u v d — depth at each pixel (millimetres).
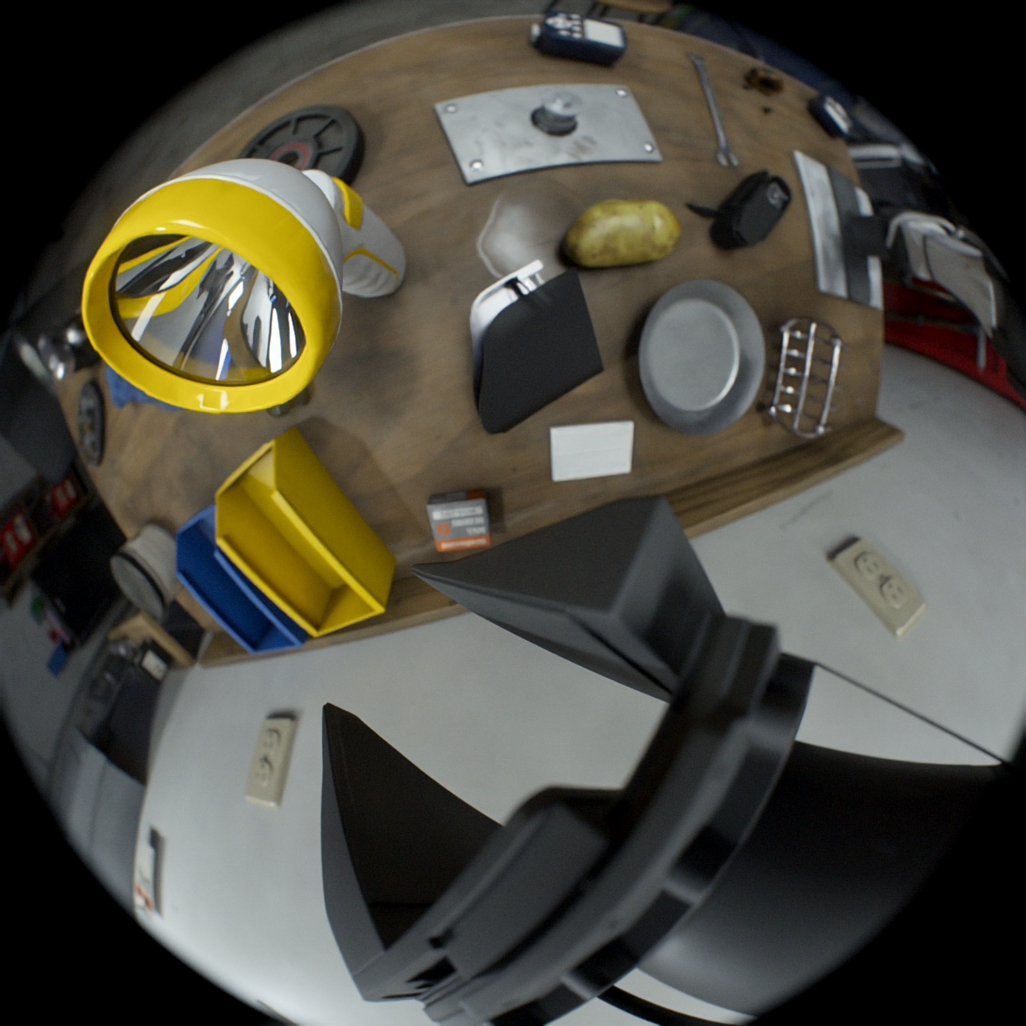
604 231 167
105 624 970
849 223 126
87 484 853
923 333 403
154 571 249
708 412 284
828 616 184
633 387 281
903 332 507
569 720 211
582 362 198
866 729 104
